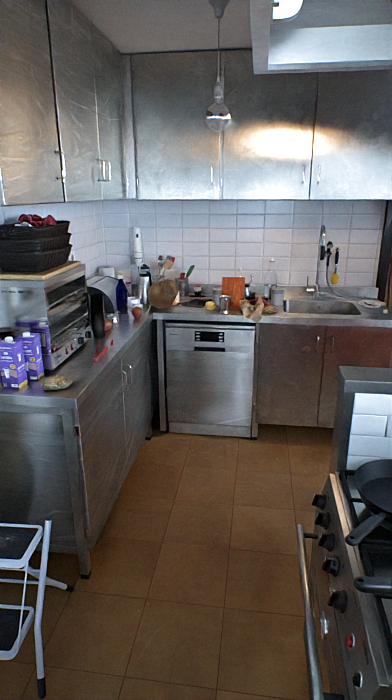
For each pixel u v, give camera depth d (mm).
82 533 1976
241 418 3153
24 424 1834
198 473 2836
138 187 3032
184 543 2273
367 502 1168
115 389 2276
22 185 1665
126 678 1645
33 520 1993
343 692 951
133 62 2793
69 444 1832
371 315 2871
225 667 1682
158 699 1576
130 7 2092
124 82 2822
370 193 2834
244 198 2945
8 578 2072
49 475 1901
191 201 3314
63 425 1806
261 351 2965
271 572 2099
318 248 3207
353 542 980
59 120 1943
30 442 1859
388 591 859
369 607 949
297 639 1785
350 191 2846
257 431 3184
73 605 1935
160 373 3138
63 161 1918
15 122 1600
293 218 3258
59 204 2702
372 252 3259
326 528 1290
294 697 1581
